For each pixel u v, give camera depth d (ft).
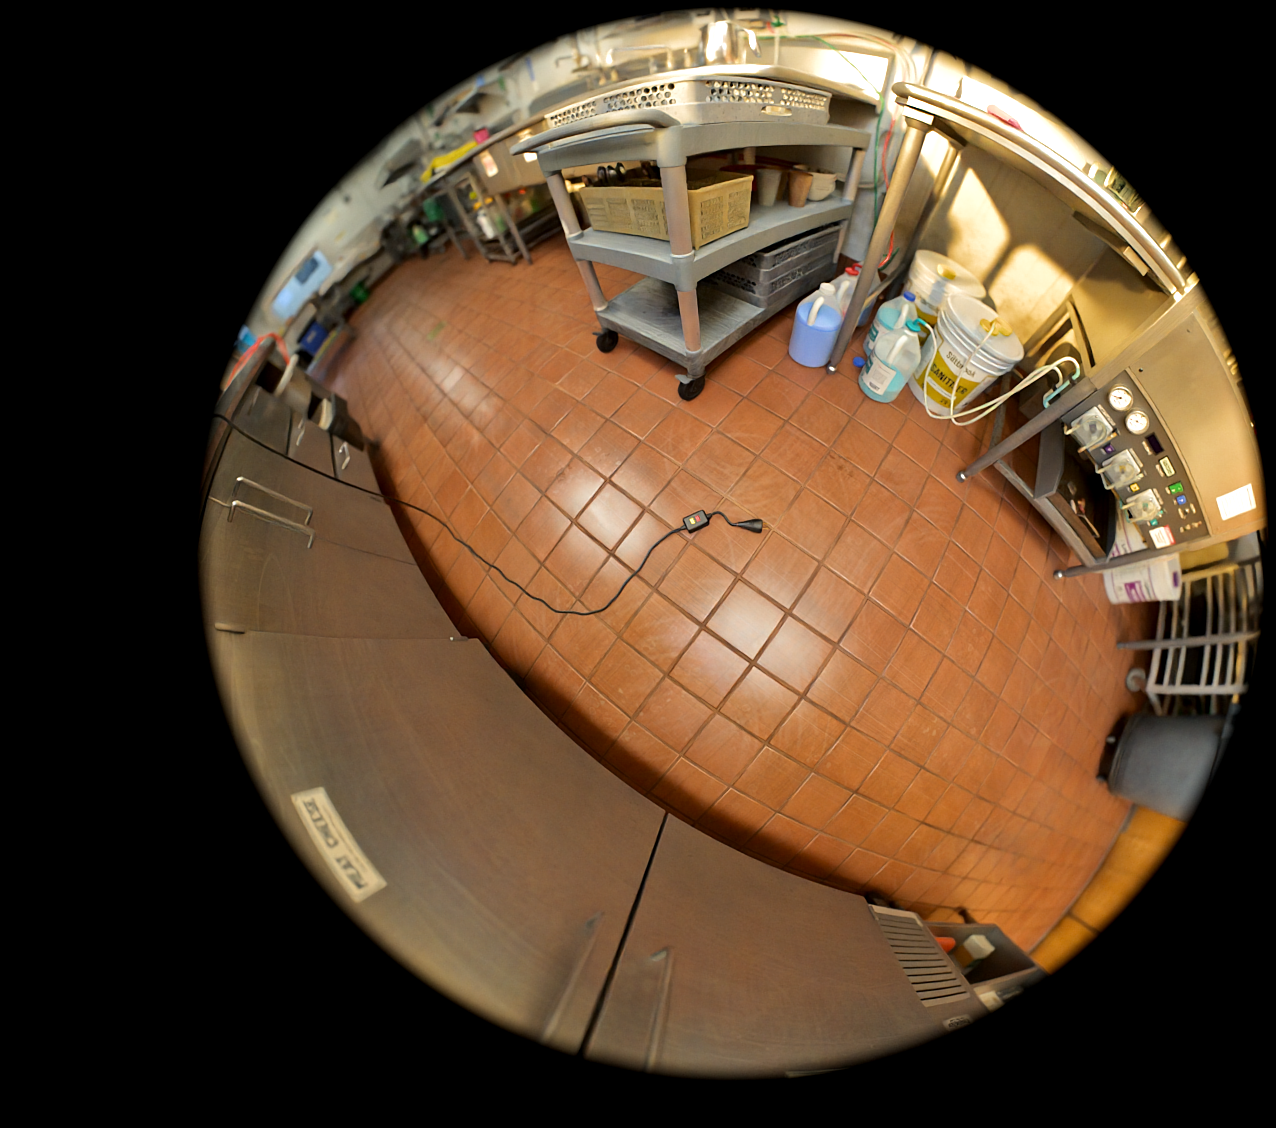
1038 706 2.287
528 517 2.768
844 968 0.603
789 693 2.427
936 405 2.988
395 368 3.577
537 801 1.048
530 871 0.646
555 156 0.866
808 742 2.321
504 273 4.098
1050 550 2.730
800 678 2.458
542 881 0.635
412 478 2.907
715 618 2.571
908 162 0.810
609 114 0.461
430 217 2.621
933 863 1.881
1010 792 2.039
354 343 4.376
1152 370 0.562
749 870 1.381
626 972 0.385
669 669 2.473
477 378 3.278
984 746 2.232
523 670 2.422
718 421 3.009
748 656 2.500
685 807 2.165
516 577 2.625
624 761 2.259
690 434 2.971
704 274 1.755
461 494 2.834
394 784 0.507
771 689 2.435
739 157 2.414
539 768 1.277
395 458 3.002
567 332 3.402
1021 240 1.511
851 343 3.346
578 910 0.592
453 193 2.115
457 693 1.258
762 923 0.914
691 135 0.719
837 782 2.223
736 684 2.450
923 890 1.768
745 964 0.589
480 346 3.456
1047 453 2.200
